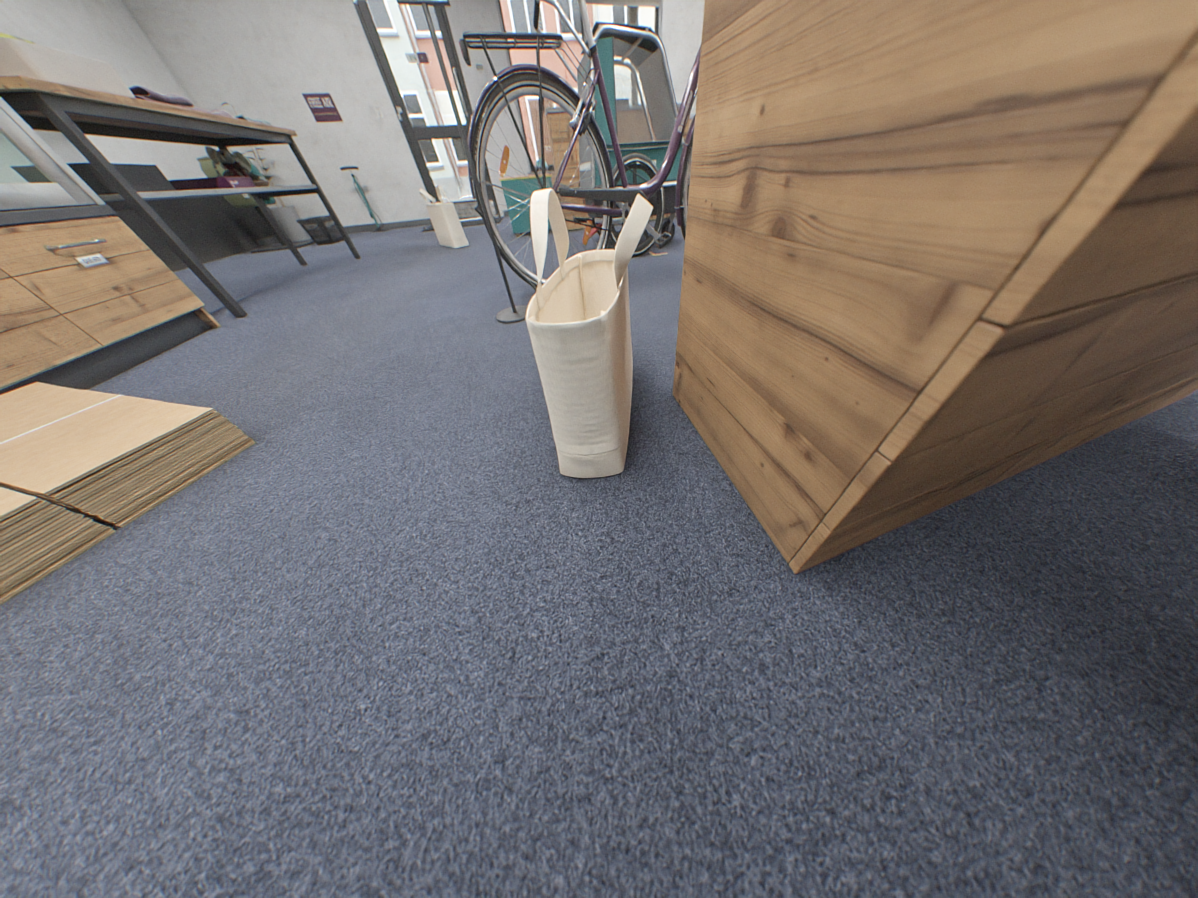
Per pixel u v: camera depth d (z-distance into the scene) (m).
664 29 4.052
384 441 0.727
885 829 0.271
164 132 1.735
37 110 1.046
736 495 0.548
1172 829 0.261
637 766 0.308
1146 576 0.409
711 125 0.414
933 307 0.215
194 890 0.269
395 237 3.598
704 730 0.325
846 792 0.287
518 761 0.316
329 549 0.517
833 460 0.328
